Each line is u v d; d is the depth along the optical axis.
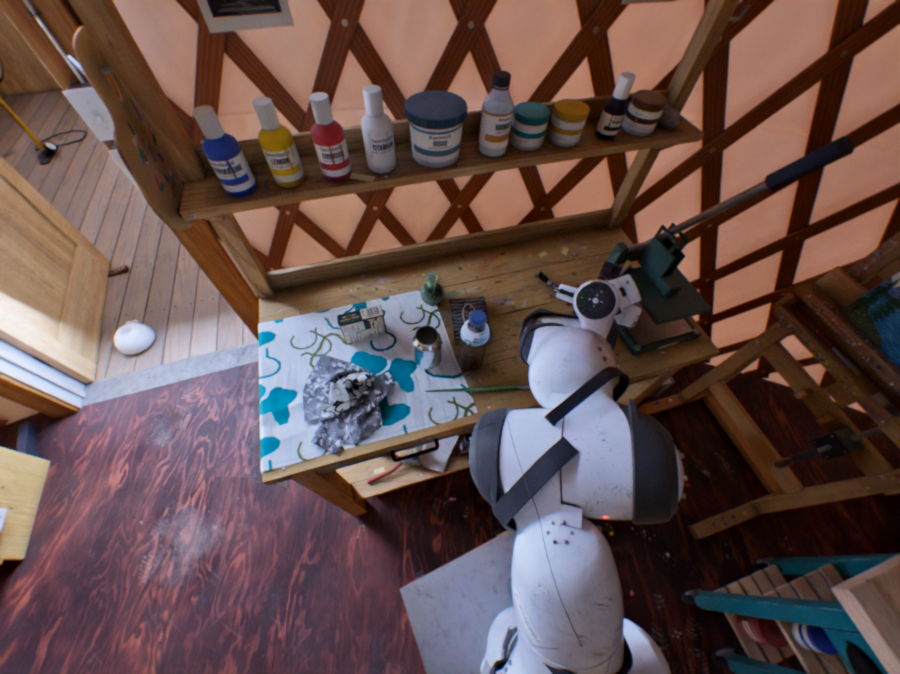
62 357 1.660
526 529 0.352
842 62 0.849
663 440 0.337
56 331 1.691
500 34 0.901
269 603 1.347
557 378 0.405
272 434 0.799
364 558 1.436
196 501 1.531
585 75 0.972
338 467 0.892
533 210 1.301
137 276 2.210
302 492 1.564
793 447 1.724
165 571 1.391
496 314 1.000
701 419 1.793
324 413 0.819
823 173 1.093
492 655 0.680
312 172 0.724
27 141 3.009
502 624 0.713
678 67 0.835
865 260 0.998
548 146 0.799
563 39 0.906
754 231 1.299
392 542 1.469
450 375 0.892
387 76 0.944
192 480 1.577
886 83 0.893
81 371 1.746
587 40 0.874
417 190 1.268
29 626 1.281
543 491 0.354
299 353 0.915
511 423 0.393
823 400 1.184
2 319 1.424
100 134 0.861
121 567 1.393
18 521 1.408
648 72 0.954
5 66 3.273
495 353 0.931
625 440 0.343
